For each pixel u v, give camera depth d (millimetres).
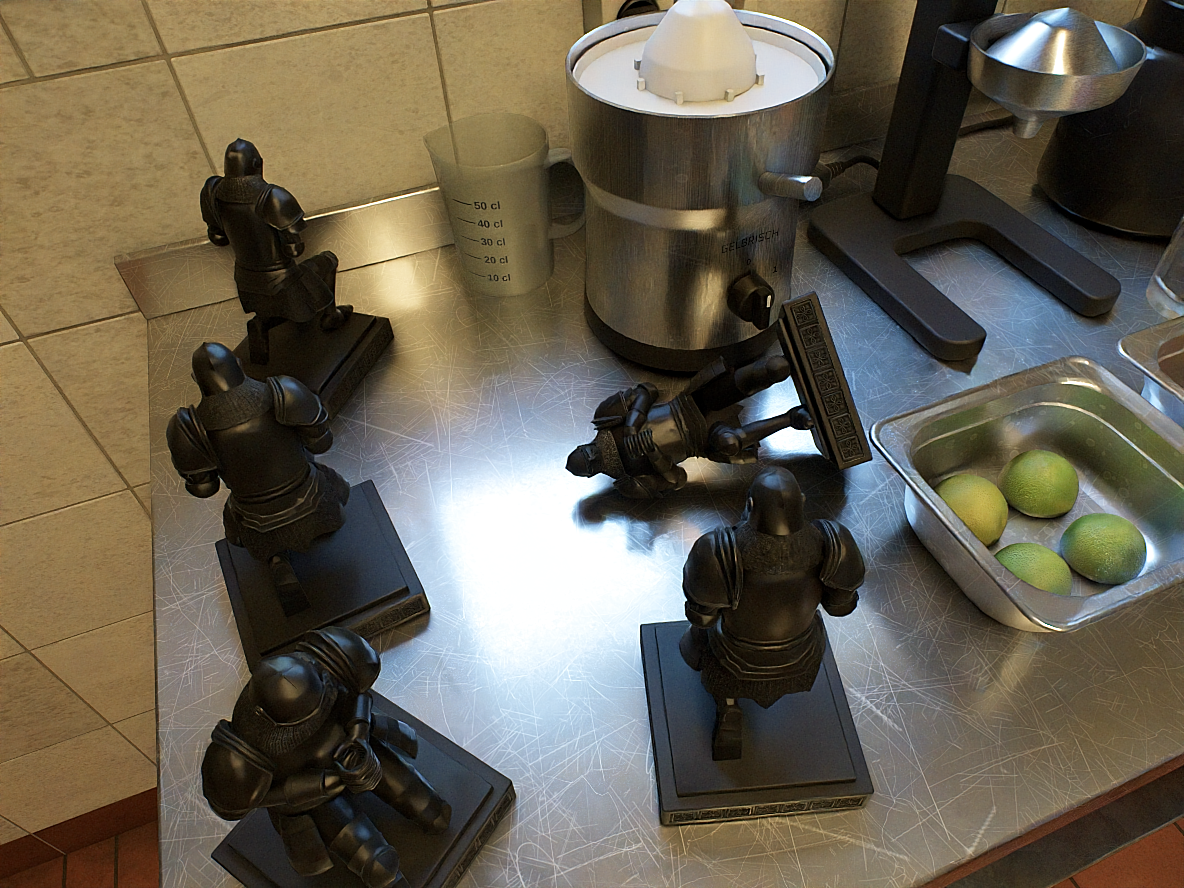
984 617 479
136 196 653
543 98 726
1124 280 695
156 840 1270
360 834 326
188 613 502
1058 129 755
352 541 502
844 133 860
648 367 642
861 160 817
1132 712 436
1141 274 700
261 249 559
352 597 474
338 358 624
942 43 610
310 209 714
